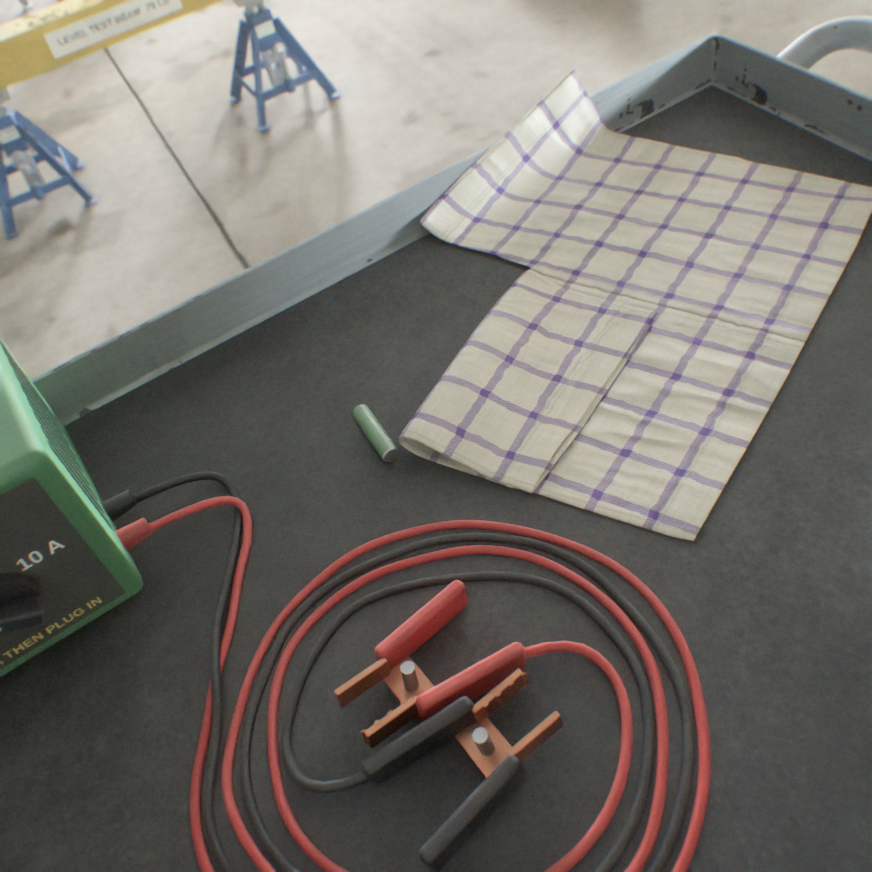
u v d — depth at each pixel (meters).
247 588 0.479
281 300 0.626
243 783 0.407
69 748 0.437
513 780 0.375
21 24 2.214
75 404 0.590
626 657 0.413
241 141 2.509
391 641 0.420
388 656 0.419
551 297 0.575
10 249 2.364
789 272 0.555
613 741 0.391
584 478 0.482
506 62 2.522
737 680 0.399
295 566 0.483
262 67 2.631
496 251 0.620
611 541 0.457
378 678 0.420
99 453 0.567
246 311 0.616
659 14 2.539
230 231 2.230
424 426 0.509
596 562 0.450
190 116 2.660
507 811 0.380
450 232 0.641
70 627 0.462
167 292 2.113
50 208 2.464
